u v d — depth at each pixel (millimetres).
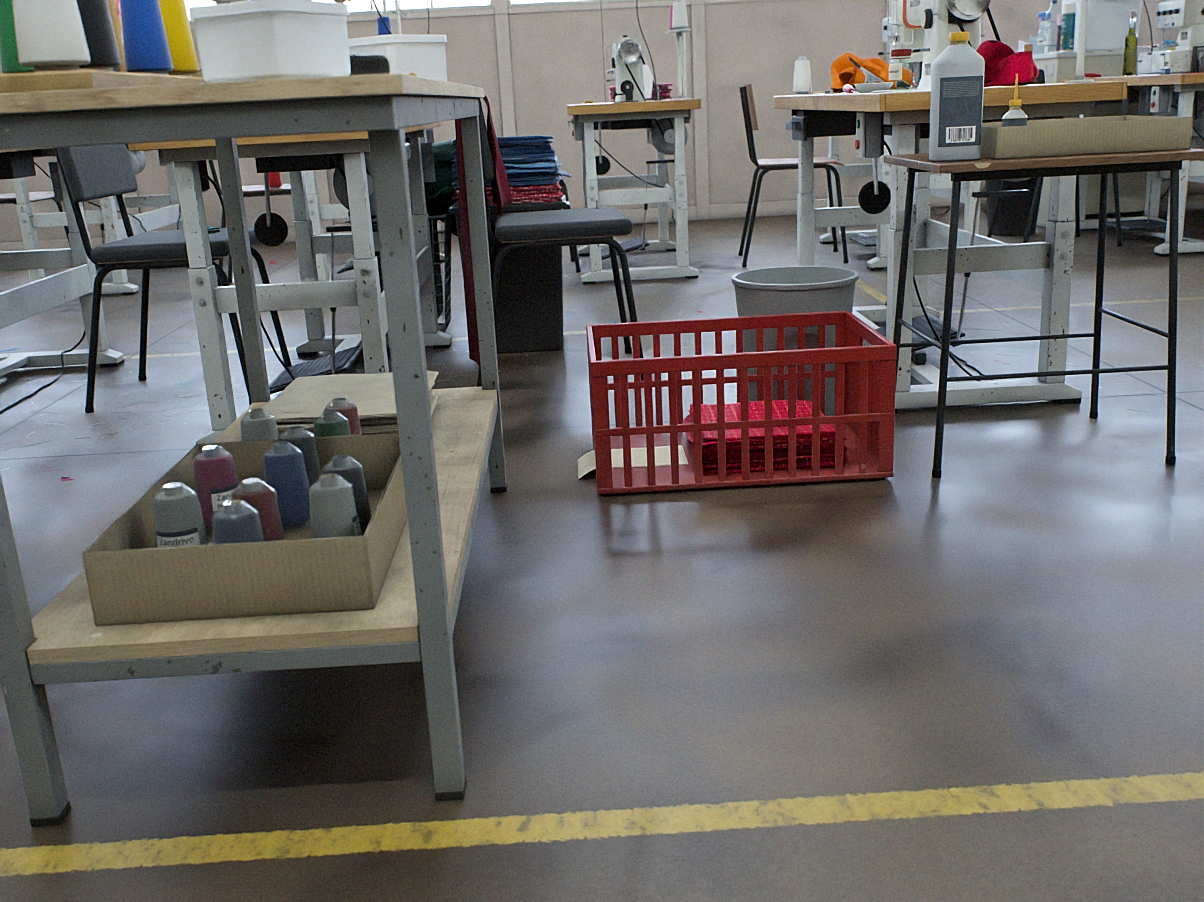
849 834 1263
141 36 1382
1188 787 1316
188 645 1299
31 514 2448
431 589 1286
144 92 1087
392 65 1737
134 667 1304
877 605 1816
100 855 1293
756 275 2954
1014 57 2611
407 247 1180
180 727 1558
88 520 2392
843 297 2749
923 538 2073
